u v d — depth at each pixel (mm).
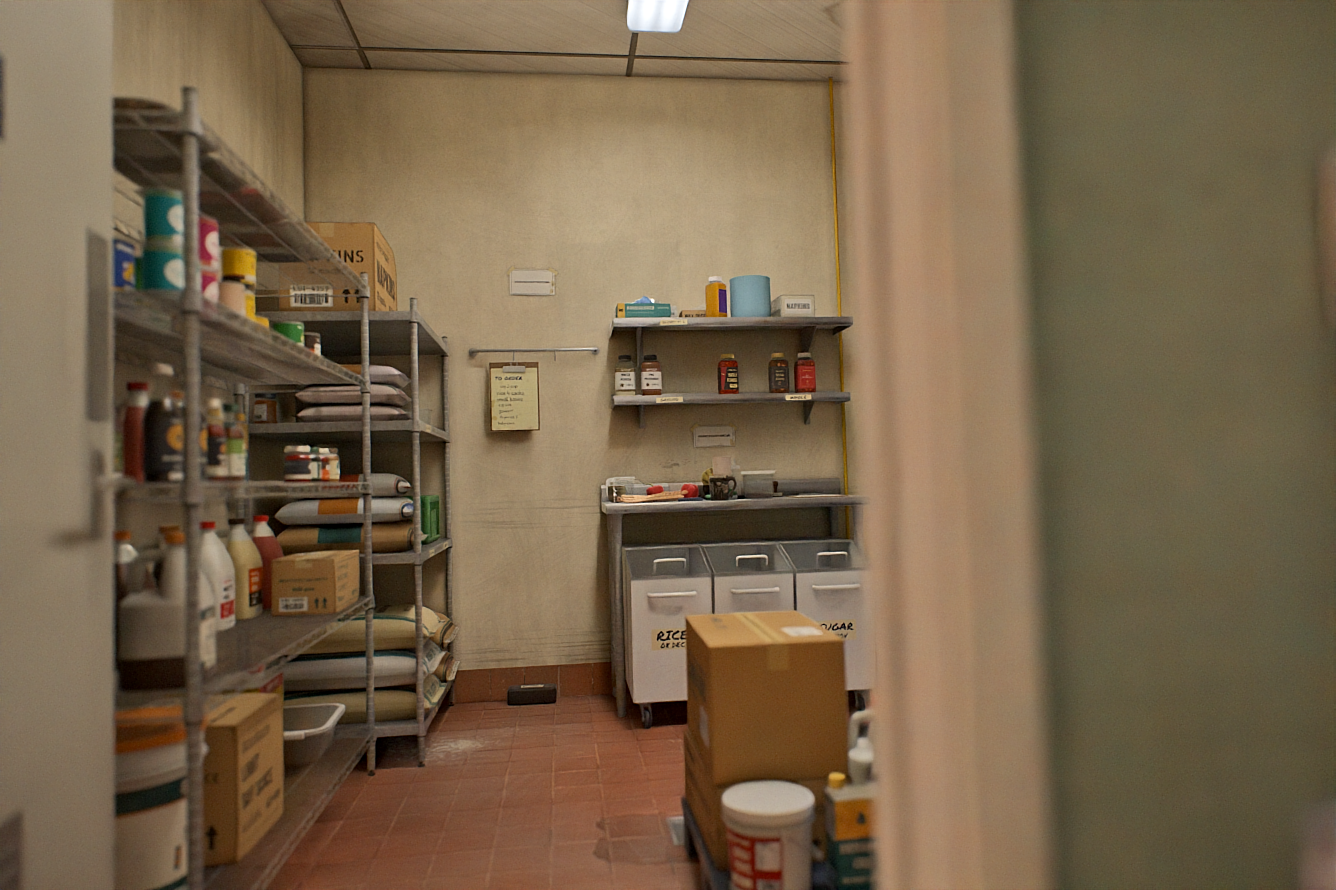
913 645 627
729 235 4430
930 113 587
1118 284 598
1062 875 574
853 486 4450
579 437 4292
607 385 4320
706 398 4134
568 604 4248
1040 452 586
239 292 2131
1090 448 591
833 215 4503
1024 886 559
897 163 634
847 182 4520
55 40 1428
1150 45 610
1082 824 578
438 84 4285
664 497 3956
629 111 4396
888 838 651
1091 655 584
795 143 4495
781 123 4491
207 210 2313
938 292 582
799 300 4168
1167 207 606
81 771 1460
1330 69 626
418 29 3892
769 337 4432
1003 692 563
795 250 4469
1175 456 598
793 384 4436
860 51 669
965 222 574
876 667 667
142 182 2091
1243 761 594
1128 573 590
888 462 654
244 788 2089
